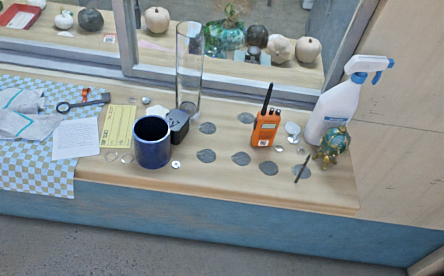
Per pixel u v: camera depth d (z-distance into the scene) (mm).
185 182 788
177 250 1716
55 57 1004
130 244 1708
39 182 782
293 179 828
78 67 987
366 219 1432
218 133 896
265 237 1659
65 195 792
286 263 1736
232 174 817
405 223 1427
